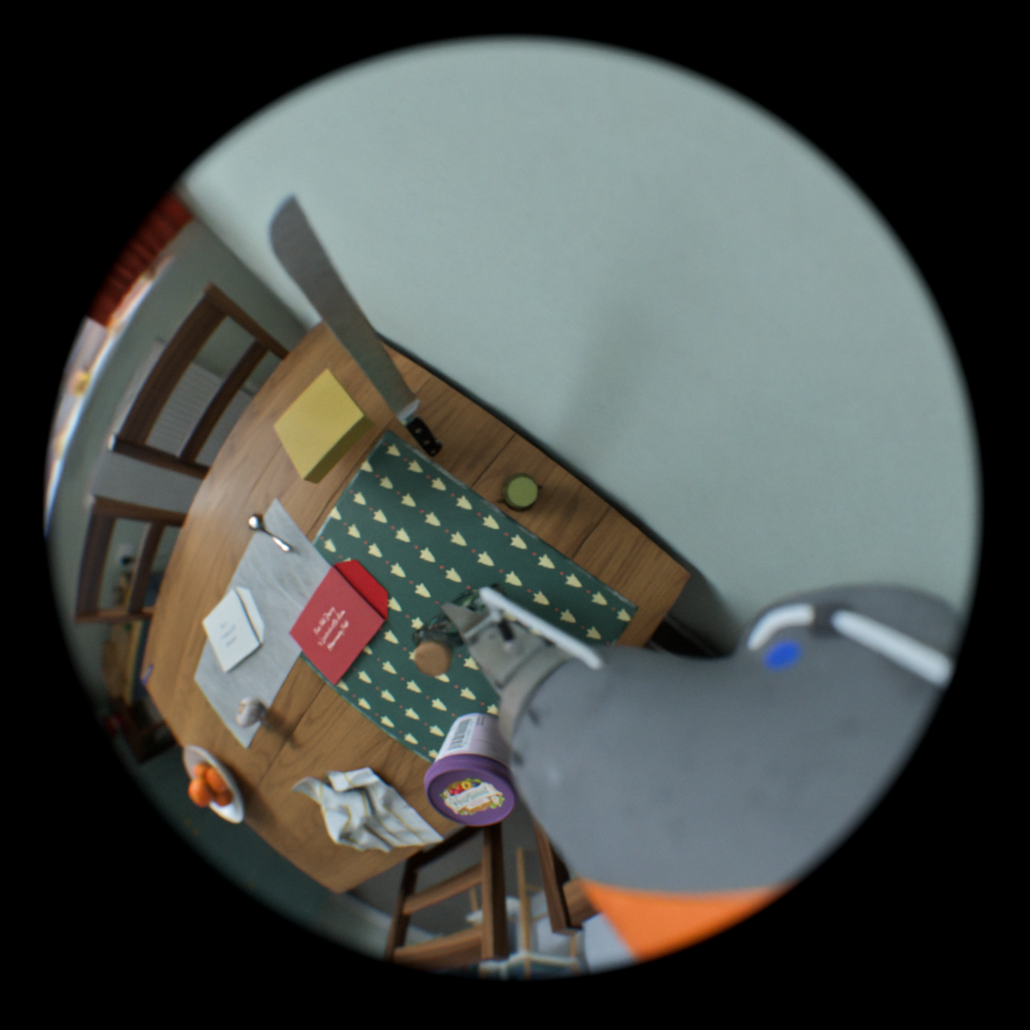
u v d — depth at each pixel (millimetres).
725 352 101
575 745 70
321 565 346
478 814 200
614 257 98
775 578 212
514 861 853
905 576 75
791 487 127
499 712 120
